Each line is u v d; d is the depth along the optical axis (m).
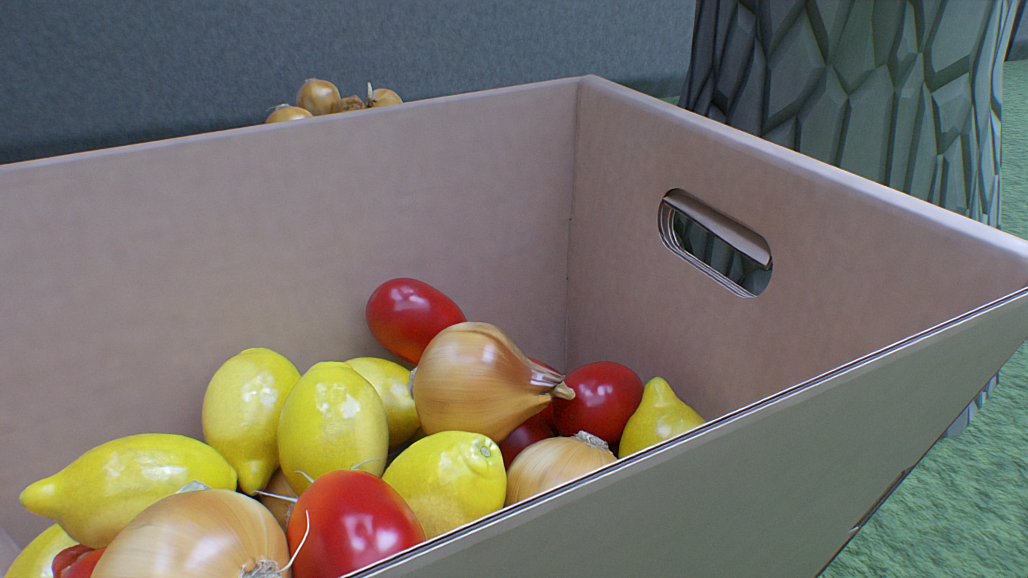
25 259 0.357
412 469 0.303
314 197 0.416
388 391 0.396
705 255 0.518
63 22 1.061
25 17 1.044
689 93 0.528
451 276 0.472
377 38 1.205
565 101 0.478
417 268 0.459
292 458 0.334
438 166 0.447
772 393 0.338
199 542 0.225
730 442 0.166
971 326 0.198
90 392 0.387
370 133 0.422
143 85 1.137
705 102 0.503
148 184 0.374
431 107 0.435
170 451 0.328
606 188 0.456
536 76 1.323
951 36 0.415
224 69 1.160
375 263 0.445
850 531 0.306
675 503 0.175
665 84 1.409
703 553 0.216
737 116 0.477
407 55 1.234
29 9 1.040
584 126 0.475
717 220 0.373
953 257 0.248
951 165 0.447
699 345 0.386
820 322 0.307
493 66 1.289
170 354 0.401
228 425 0.363
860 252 0.284
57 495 0.305
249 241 0.405
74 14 1.060
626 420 0.383
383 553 0.245
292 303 0.427
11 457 0.377
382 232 0.441
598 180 0.465
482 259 0.479
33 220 0.354
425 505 0.294
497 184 0.470
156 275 0.387
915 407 0.224
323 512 0.257
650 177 0.414
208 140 0.382
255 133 0.392
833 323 0.300
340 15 1.170
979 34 0.418
